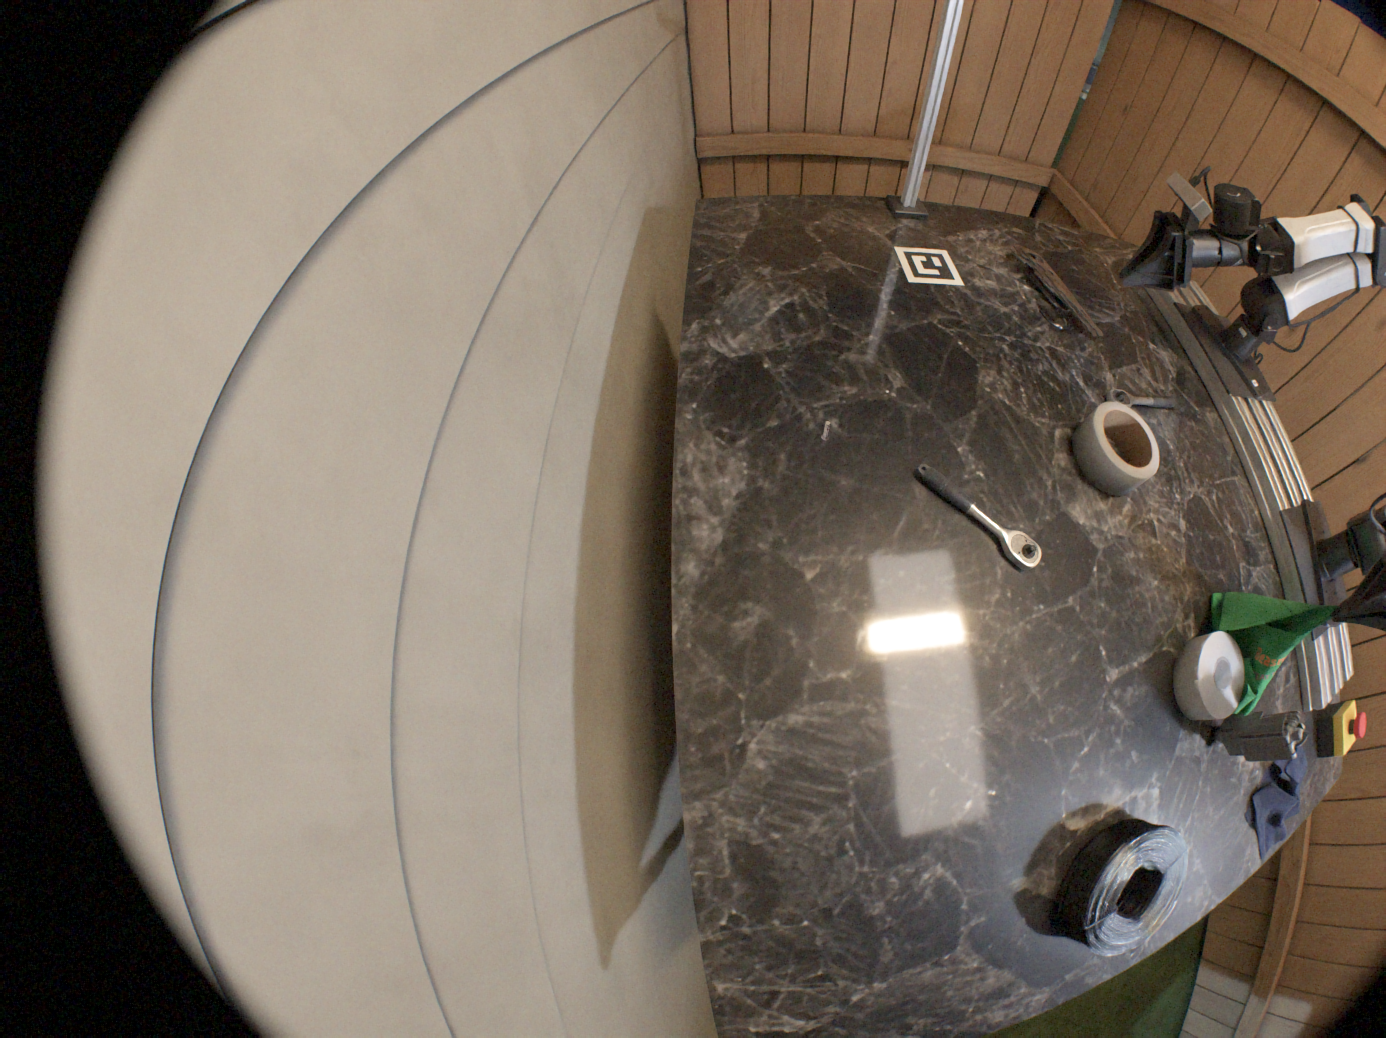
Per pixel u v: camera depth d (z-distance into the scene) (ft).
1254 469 1.440
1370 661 1.263
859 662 1.144
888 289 1.760
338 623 0.467
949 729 1.069
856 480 1.371
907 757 1.037
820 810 0.974
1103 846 0.835
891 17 3.104
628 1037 0.805
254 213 0.216
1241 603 1.050
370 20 0.226
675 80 3.031
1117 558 1.290
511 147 0.913
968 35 3.203
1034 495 1.376
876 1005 0.696
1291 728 0.660
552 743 1.166
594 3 1.090
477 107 0.700
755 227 1.926
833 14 3.102
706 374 1.522
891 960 0.771
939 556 1.277
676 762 2.738
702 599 1.199
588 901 1.049
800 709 1.087
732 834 0.937
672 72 2.882
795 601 1.208
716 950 0.778
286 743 0.291
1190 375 1.725
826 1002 0.705
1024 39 3.096
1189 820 0.879
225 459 0.263
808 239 1.894
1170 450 1.502
